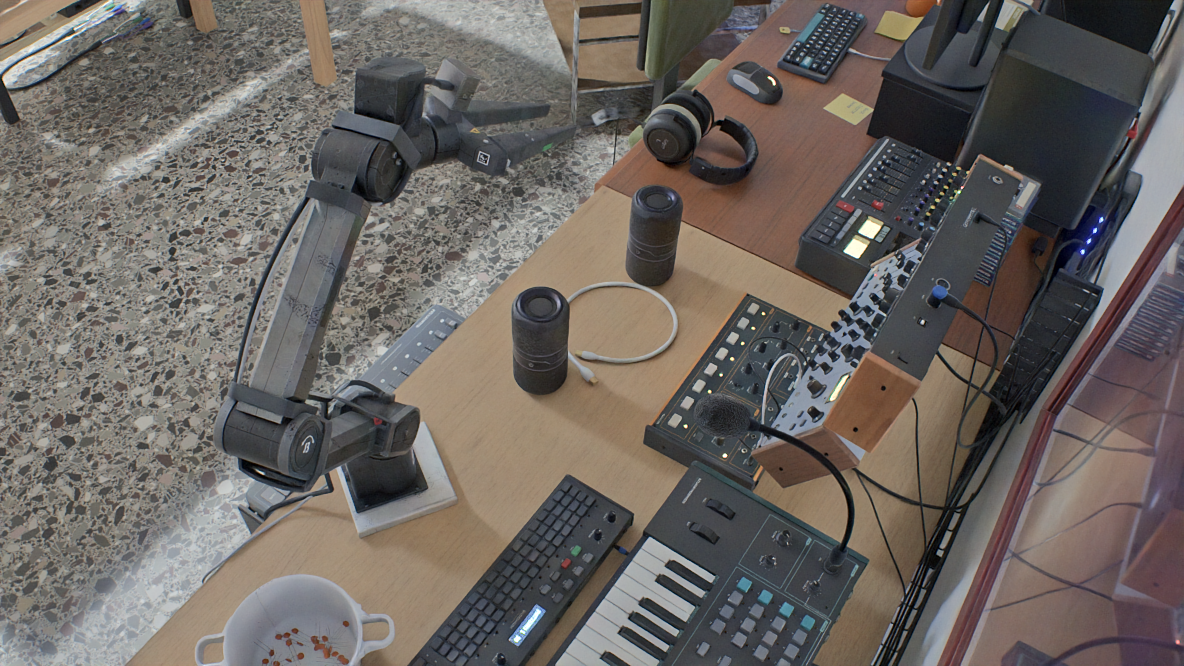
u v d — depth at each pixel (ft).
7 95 9.383
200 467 6.949
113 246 8.436
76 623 6.074
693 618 3.442
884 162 5.339
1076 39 4.922
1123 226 4.080
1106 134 4.762
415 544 3.941
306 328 2.820
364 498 3.998
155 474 6.885
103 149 9.353
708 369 4.452
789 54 6.386
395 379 5.465
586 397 4.488
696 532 3.671
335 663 3.564
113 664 5.910
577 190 9.190
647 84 9.574
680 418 4.260
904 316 3.324
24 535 6.475
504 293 4.903
